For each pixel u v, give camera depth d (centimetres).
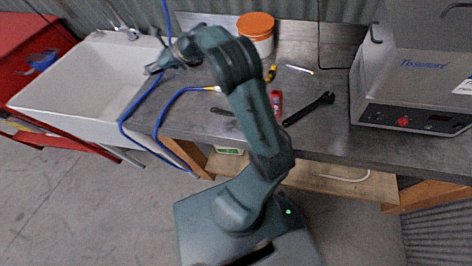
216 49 32.0
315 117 70.1
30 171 159.9
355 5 78.4
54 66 96.5
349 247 124.5
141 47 102.7
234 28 95.5
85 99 110.4
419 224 112.4
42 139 152.2
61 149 169.9
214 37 35.3
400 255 121.6
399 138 64.5
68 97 103.0
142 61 111.0
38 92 92.1
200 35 39.8
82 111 109.6
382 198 116.1
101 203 144.3
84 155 166.1
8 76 95.7
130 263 123.9
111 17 105.9
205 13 92.1
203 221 50.5
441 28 43.8
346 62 85.4
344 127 67.4
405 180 132.0
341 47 91.2
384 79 48.3
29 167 161.9
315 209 137.3
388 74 46.8
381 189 118.9
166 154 111.0
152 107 75.0
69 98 103.4
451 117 54.5
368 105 56.7
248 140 41.6
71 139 121.5
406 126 61.5
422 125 59.7
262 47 83.9
